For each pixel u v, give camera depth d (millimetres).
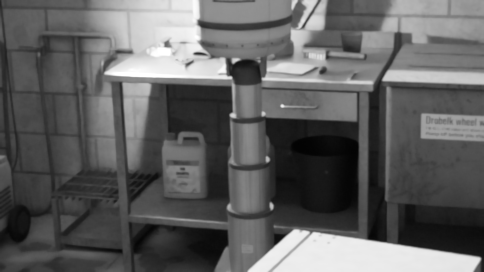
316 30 4334
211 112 4618
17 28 4751
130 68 4064
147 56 4264
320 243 2396
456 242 4150
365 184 3872
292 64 4017
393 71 3713
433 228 4297
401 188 3701
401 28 4278
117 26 4614
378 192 4356
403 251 2338
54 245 4625
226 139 4638
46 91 4808
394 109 3621
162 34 4522
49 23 4699
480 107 3538
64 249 4578
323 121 4488
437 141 3614
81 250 4562
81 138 4783
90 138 4820
